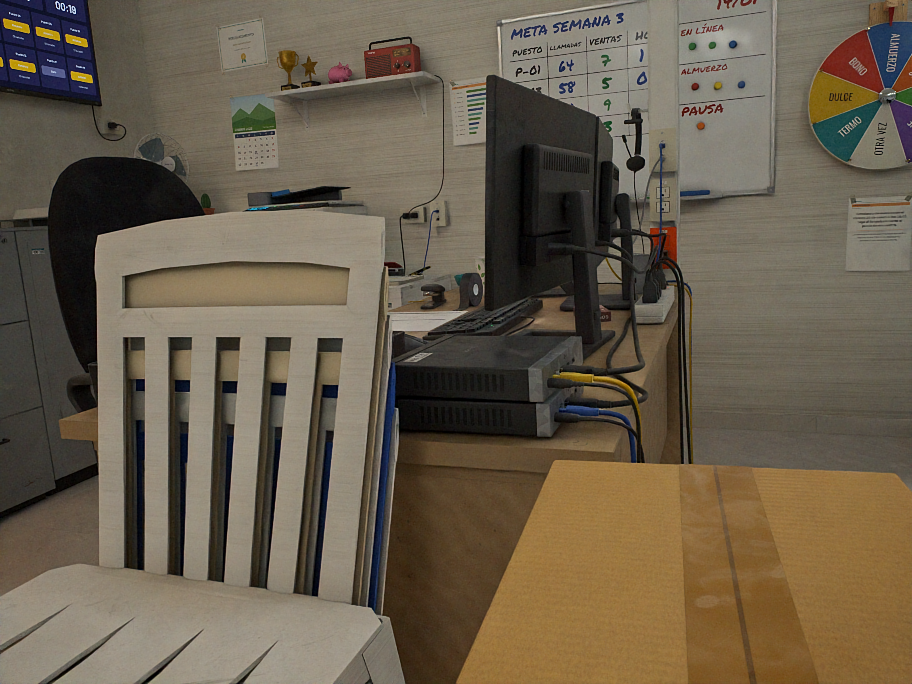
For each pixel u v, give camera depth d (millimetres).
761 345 2944
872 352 2807
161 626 643
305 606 651
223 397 746
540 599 347
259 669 568
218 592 686
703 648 300
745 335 2959
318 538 705
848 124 2659
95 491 2762
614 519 430
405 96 3286
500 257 954
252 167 3627
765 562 368
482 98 3163
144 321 757
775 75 2737
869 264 2752
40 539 2348
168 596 690
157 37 3695
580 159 1174
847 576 350
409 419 762
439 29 3175
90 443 2850
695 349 3039
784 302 2885
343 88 3219
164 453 739
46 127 3200
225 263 744
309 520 688
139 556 782
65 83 3200
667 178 1987
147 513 741
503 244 960
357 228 671
